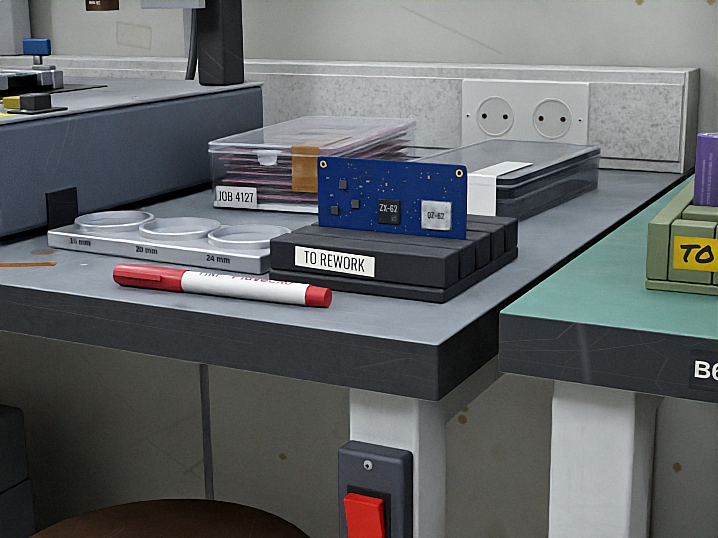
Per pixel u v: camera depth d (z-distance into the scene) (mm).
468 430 1241
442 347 554
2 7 1361
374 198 676
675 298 548
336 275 646
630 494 543
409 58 1179
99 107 837
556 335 520
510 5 1118
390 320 588
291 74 1185
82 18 1360
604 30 1081
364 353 569
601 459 545
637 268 606
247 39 1262
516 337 529
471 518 1263
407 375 560
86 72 1306
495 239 678
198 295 641
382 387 568
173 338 623
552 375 525
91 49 1364
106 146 849
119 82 1047
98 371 1470
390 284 629
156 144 902
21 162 772
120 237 736
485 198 813
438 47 1162
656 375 502
